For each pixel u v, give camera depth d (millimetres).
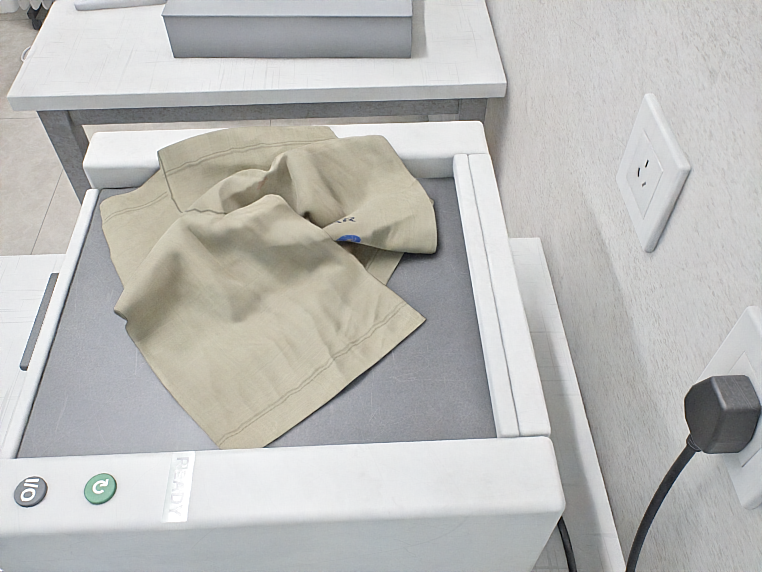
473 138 599
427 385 470
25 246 1824
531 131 881
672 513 508
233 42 986
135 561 426
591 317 674
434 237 537
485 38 1038
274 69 987
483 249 516
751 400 371
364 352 483
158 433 448
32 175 2003
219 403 459
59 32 1051
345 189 573
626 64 564
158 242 505
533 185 881
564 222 752
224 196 543
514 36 956
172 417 455
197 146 571
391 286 526
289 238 501
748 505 392
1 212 1906
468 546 432
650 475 545
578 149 695
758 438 376
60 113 996
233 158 579
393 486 399
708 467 451
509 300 485
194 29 970
